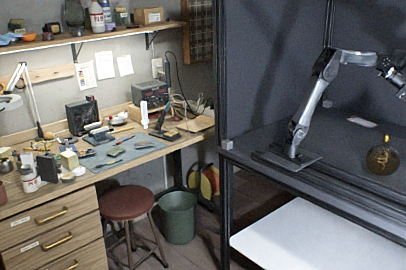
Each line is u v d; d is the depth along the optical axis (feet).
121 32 6.514
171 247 8.112
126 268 7.579
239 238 7.122
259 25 6.105
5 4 5.952
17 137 6.543
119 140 6.581
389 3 6.380
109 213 6.449
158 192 9.218
